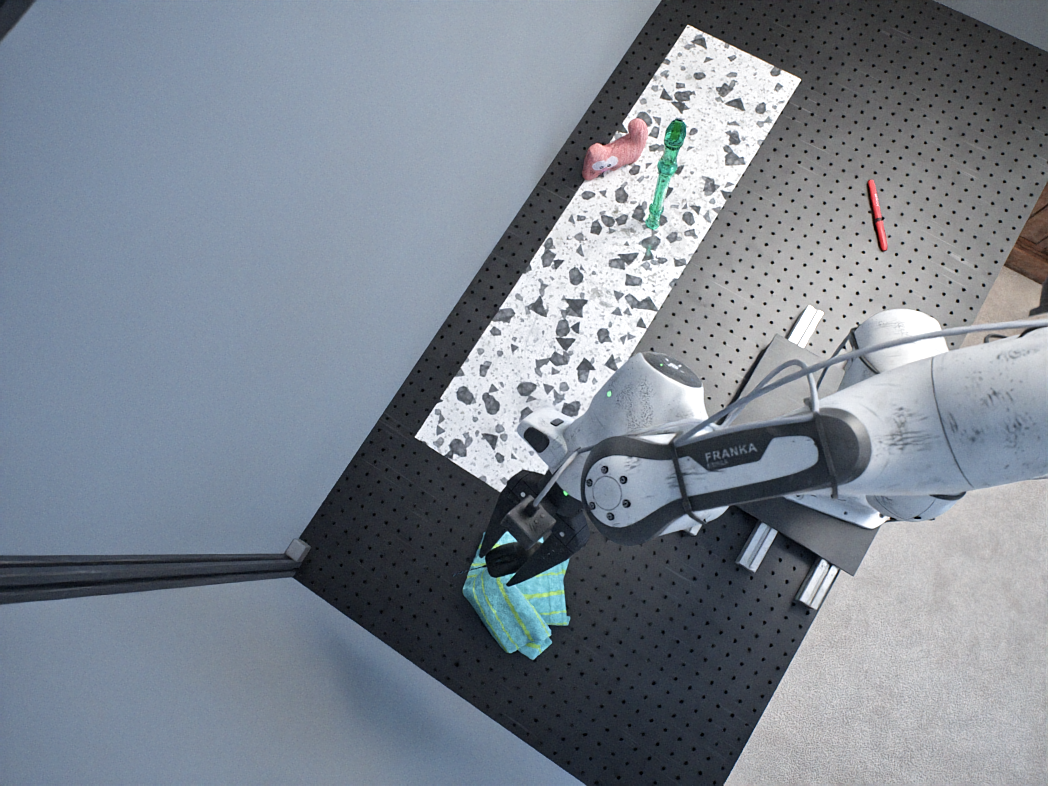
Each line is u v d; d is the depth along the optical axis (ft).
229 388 2.637
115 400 2.114
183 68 1.694
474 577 3.988
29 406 1.832
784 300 4.307
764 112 4.544
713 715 3.803
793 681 6.020
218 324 2.366
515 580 2.970
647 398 2.403
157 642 2.355
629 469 2.116
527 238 4.479
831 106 4.527
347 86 2.291
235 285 2.334
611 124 4.610
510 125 3.654
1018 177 4.334
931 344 2.774
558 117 4.234
